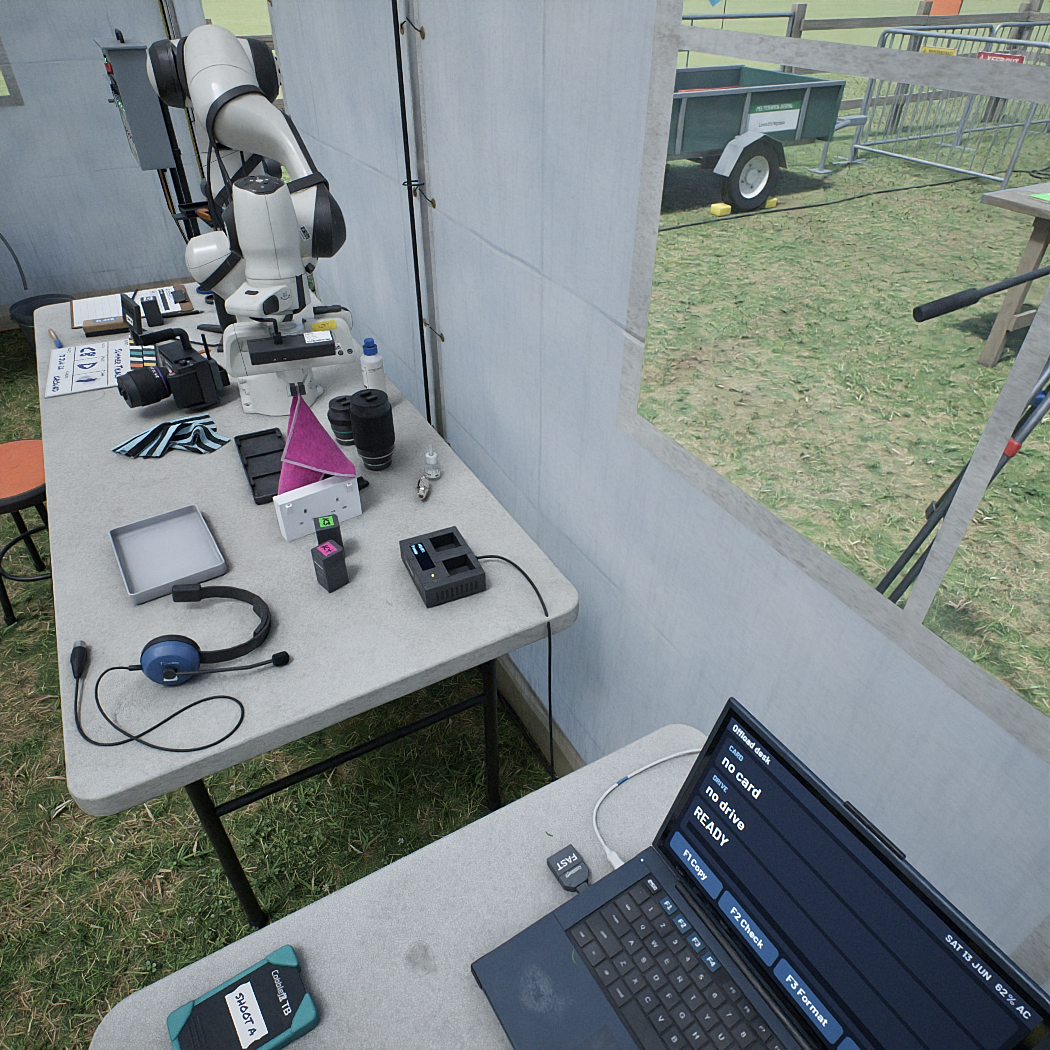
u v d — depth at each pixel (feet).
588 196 3.372
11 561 7.728
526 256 4.019
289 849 5.316
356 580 4.024
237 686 3.434
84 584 3.975
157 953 4.755
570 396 4.046
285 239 3.470
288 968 2.429
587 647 4.820
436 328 5.527
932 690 2.470
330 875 5.170
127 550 4.179
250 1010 2.331
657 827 2.900
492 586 3.997
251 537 4.310
